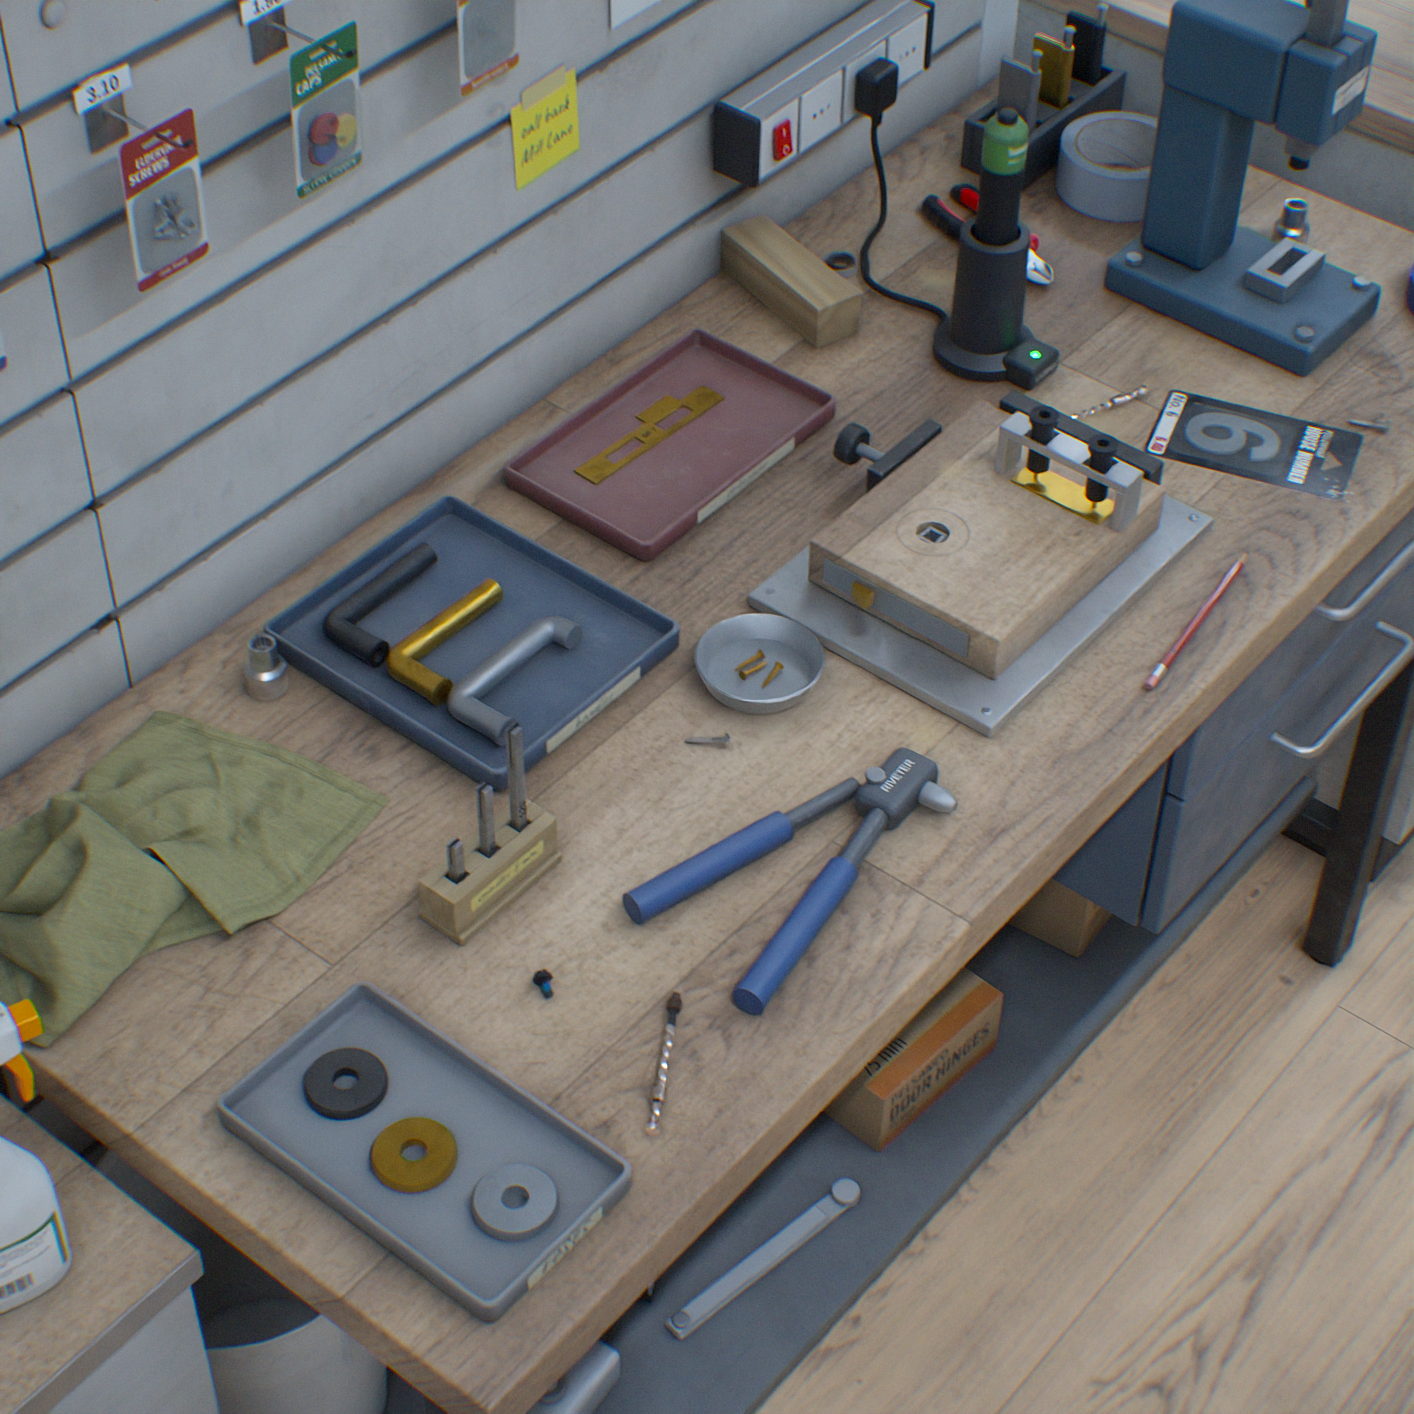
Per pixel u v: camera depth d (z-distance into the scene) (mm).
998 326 2132
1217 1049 2752
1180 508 2027
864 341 2196
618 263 2146
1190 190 2173
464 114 1901
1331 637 2204
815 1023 1677
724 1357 2247
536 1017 1679
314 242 1839
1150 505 1971
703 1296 2279
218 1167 1594
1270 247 2246
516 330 2076
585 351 2167
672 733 1864
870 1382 2466
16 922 1714
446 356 2019
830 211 2333
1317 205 2346
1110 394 2147
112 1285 1581
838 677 1906
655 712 1879
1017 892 1780
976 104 2462
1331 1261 2566
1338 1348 2496
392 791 1821
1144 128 2358
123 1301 1573
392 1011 1666
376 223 1879
